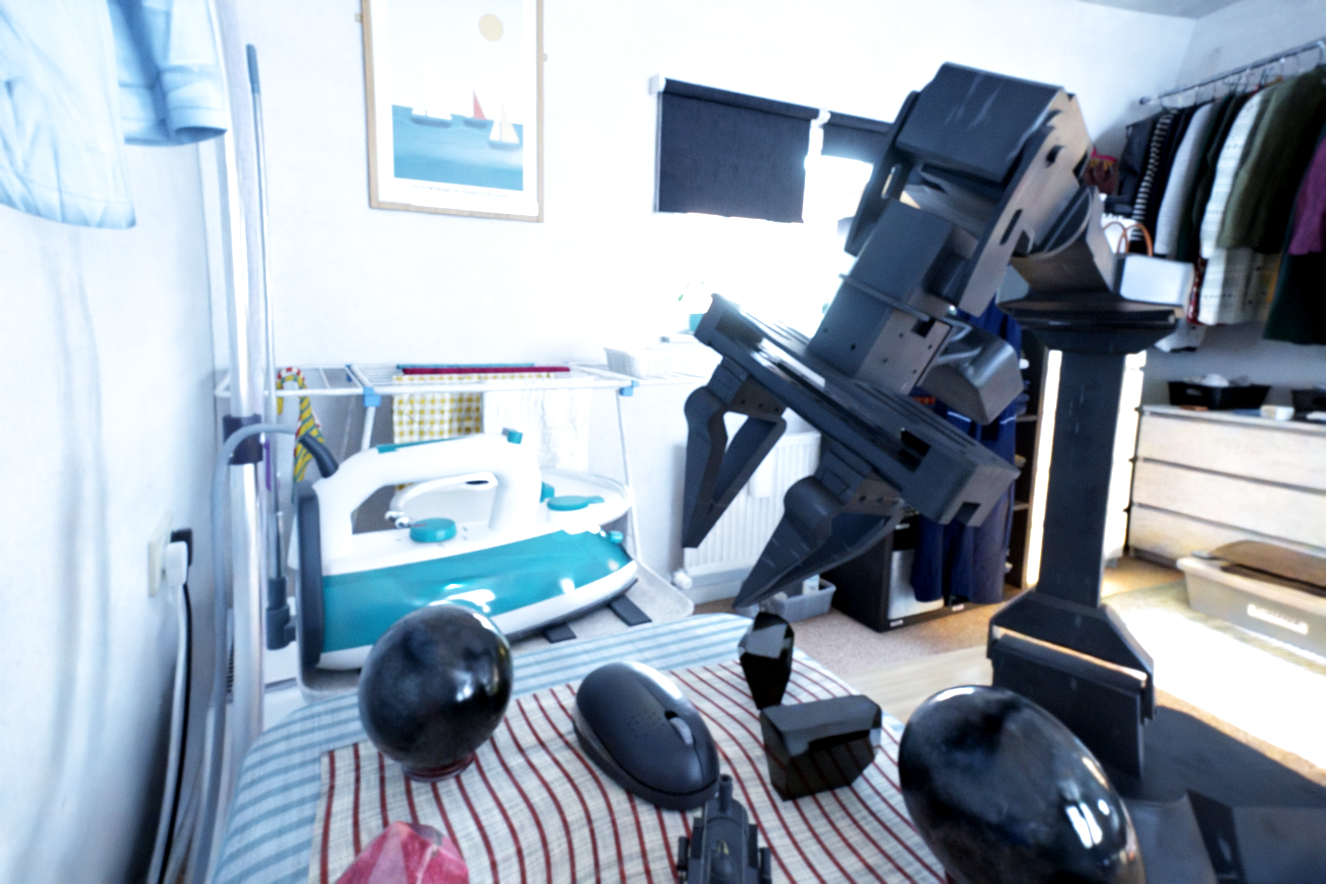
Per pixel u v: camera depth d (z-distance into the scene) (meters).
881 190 0.286
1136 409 3.646
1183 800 0.526
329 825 0.336
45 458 0.618
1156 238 3.108
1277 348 3.230
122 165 0.352
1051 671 0.556
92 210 0.312
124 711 0.913
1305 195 2.733
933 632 2.454
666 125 2.296
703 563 2.492
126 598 0.873
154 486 1.019
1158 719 0.658
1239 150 2.904
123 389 0.858
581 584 0.604
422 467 0.537
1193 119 3.017
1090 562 0.542
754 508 2.563
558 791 0.357
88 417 0.724
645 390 2.408
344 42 1.863
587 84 2.179
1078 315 0.487
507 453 0.568
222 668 0.504
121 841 1.025
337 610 0.544
